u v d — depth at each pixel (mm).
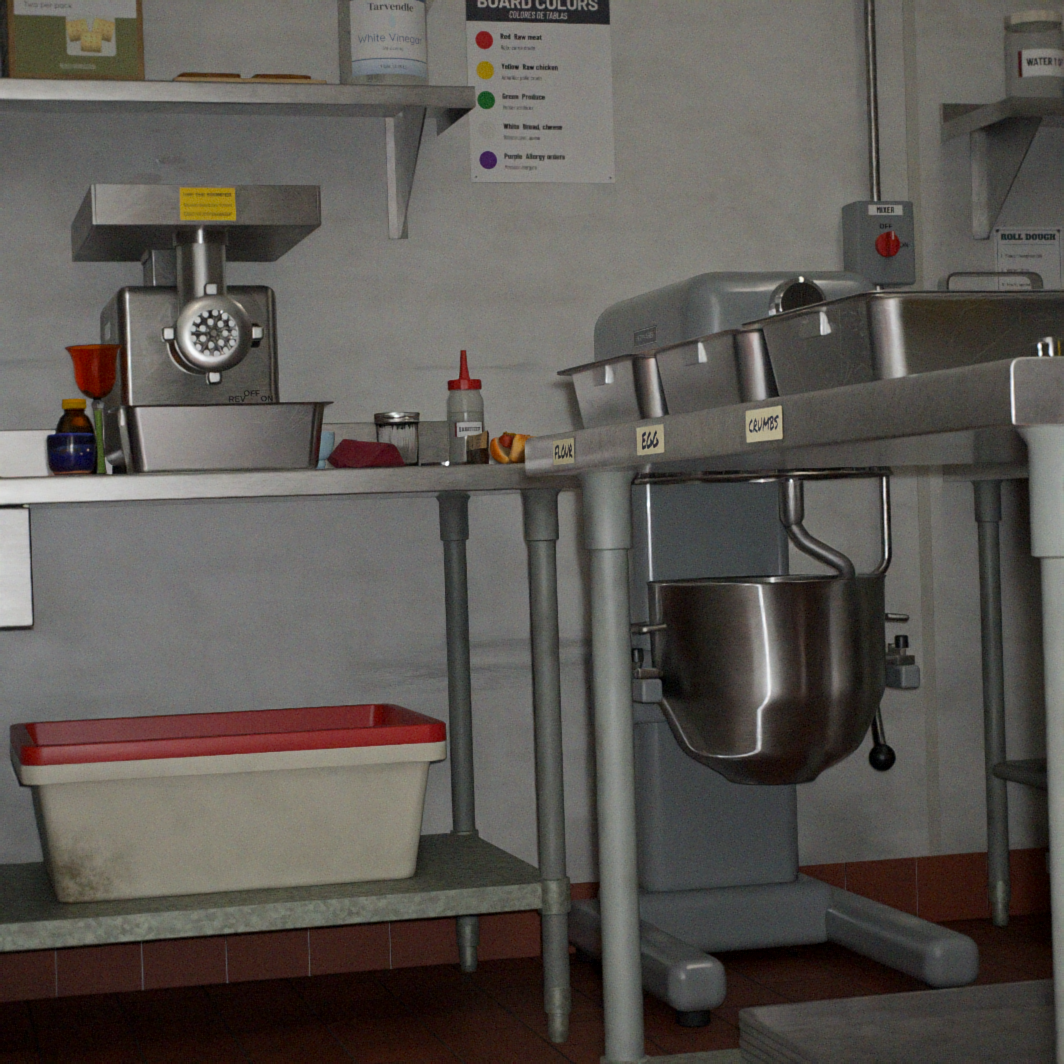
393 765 3570
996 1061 2113
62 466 3315
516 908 3512
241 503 4087
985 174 4438
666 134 4300
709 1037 3530
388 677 4158
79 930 3337
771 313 3674
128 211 3462
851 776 4398
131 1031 3707
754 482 4112
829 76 4387
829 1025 2276
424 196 4176
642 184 4287
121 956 4024
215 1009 3856
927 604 4436
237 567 4085
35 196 3992
